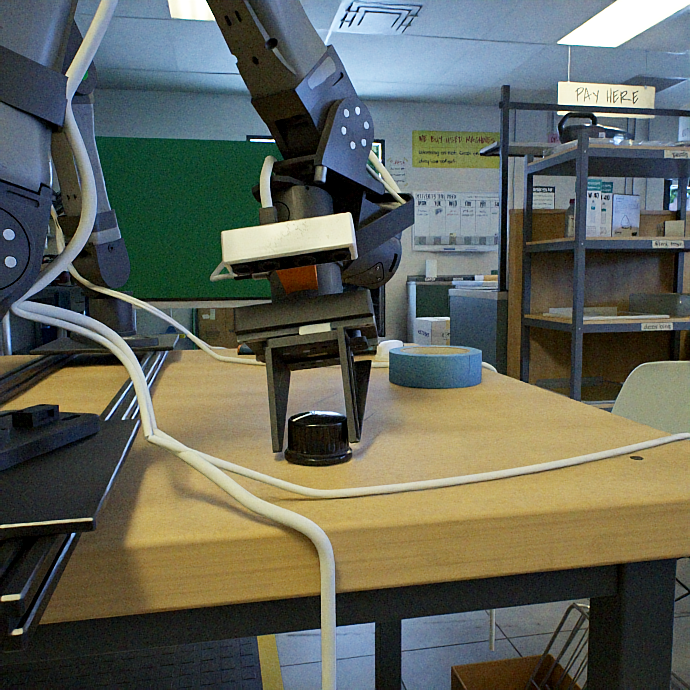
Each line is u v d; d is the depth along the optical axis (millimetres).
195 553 307
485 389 688
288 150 512
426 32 4936
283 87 470
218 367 869
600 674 444
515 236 2833
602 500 351
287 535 315
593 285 2935
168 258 3952
